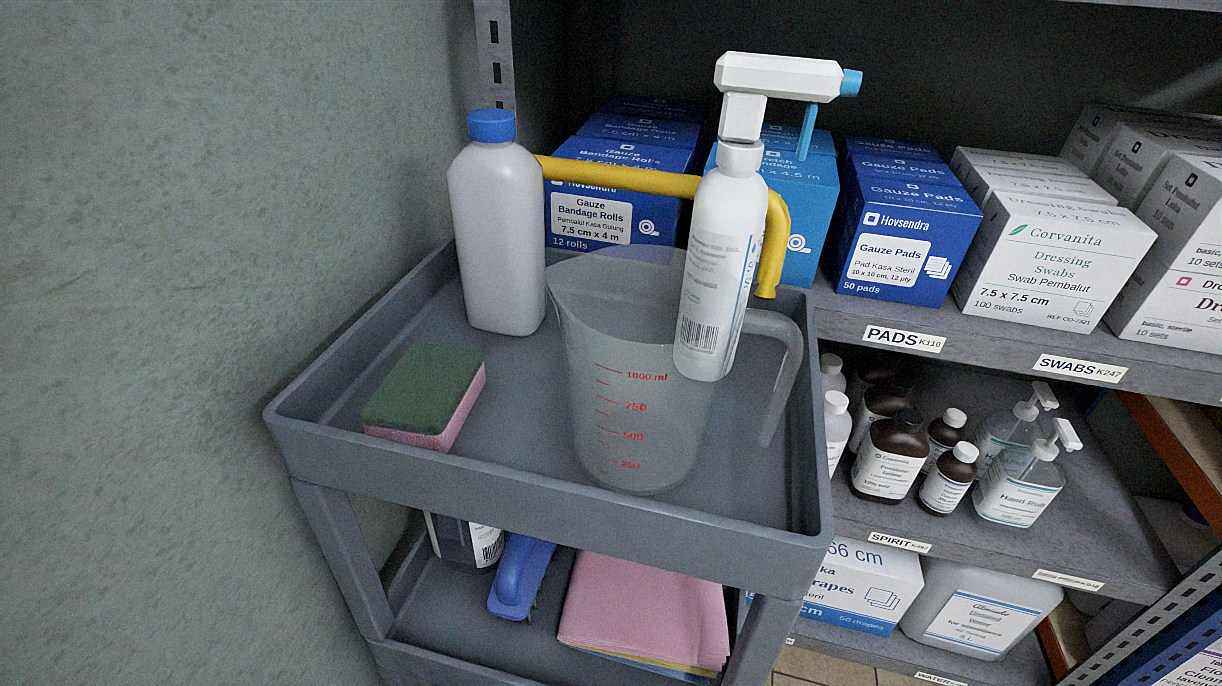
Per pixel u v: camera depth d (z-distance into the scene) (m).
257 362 0.426
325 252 0.478
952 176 0.680
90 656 0.339
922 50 0.868
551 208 0.705
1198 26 0.777
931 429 0.872
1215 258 0.558
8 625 0.293
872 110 0.932
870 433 0.832
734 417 0.470
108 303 0.313
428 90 0.587
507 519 0.383
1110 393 1.121
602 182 0.566
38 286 0.279
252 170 0.391
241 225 0.390
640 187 0.560
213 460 0.402
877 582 0.971
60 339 0.293
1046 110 0.875
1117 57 0.817
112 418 0.327
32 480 0.292
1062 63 0.836
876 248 0.635
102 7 0.285
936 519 0.851
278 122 0.406
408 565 0.643
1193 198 0.559
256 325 0.419
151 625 0.376
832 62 0.373
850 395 0.966
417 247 0.620
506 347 0.532
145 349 0.339
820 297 0.670
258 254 0.409
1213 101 0.820
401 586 0.635
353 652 0.639
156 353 0.346
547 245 0.738
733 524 0.334
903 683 1.089
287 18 0.397
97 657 0.343
